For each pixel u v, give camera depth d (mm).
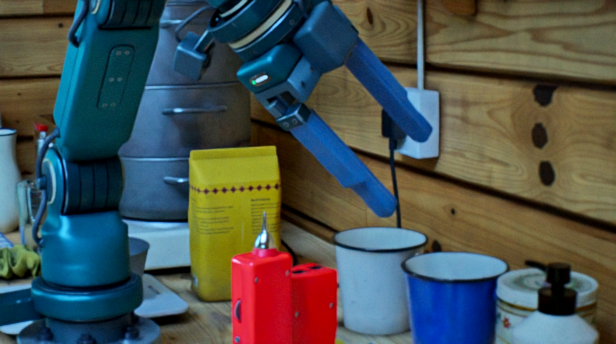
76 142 928
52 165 964
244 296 762
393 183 1291
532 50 1061
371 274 1108
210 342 1114
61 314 952
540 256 1062
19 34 2276
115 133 936
